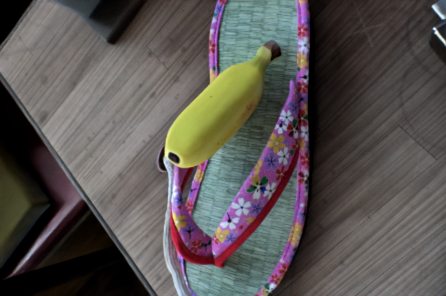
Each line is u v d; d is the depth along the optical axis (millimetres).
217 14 272
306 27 248
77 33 367
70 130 363
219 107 235
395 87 259
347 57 272
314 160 277
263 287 270
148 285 323
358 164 266
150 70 334
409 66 257
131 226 332
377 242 258
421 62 254
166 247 271
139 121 335
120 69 346
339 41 275
